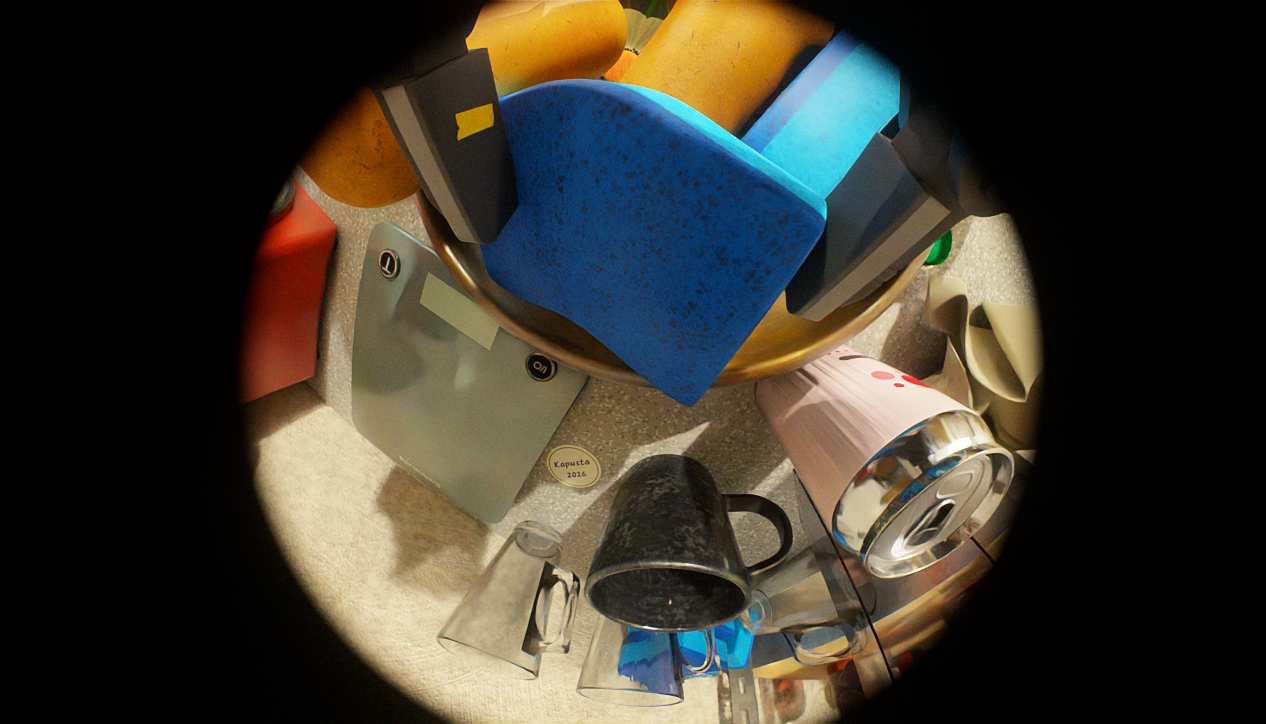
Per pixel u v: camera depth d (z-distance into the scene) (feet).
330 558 0.446
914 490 0.165
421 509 0.739
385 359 0.528
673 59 0.182
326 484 0.566
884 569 0.216
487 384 0.522
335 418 0.718
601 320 0.258
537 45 0.173
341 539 0.502
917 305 0.431
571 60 0.212
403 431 0.610
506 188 0.183
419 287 0.454
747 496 0.568
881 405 0.234
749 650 0.678
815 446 0.288
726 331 0.186
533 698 0.491
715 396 0.551
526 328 0.320
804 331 0.352
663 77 0.192
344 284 0.530
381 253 0.424
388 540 0.599
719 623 0.409
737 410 0.559
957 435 0.166
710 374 0.225
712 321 0.187
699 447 0.604
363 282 0.459
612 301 0.231
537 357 0.479
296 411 0.615
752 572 0.401
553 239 0.217
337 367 0.639
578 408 0.594
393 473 0.755
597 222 0.181
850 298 0.170
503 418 0.550
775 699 0.785
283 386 0.506
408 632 0.454
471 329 0.477
